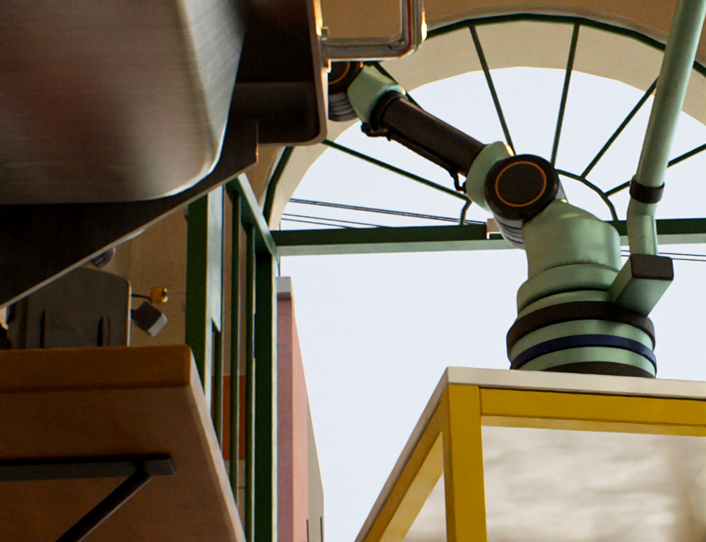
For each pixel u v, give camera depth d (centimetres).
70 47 84.1
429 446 145.8
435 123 181.6
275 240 319.0
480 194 177.3
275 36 107.4
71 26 82.7
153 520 150.7
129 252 312.5
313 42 100.7
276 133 110.4
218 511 150.0
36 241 102.4
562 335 164.0
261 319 307.2
